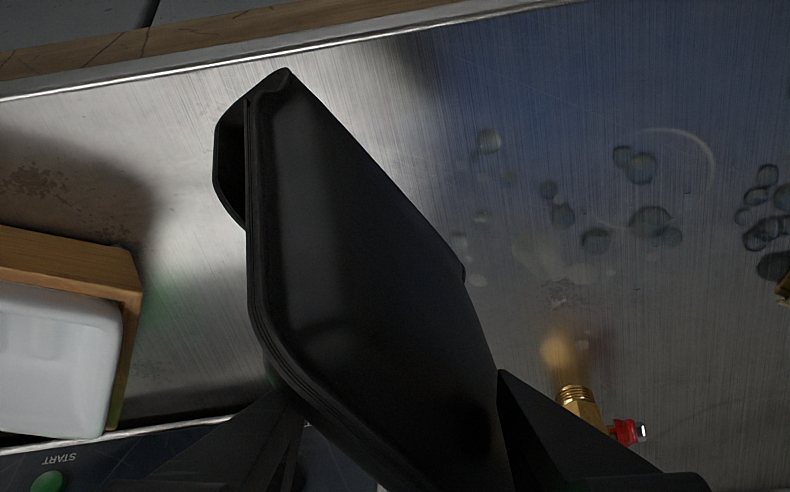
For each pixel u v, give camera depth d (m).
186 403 0.476
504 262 0.409
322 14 0.348
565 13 0.324
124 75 0.340
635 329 0.442
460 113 0.352
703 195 0.384
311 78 0.340
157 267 0.407
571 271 0.414
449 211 0.387
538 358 0.456
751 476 0.532
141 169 0.368
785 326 0.442
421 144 0.362
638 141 0.364
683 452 0.515
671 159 0.370
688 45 0.334
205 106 0.348
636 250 0.405
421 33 0.328
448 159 0.368
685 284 0.421
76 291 0.365
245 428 0.183
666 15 0.325
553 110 0.352
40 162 0.365
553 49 0.334
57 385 0.415
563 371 0.464
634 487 0.145
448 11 0.329
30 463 0.456
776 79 0.345
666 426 0.498
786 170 0.376
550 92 0.347
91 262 0.377
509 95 0.347
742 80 0.345
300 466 0.414
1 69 0.362
